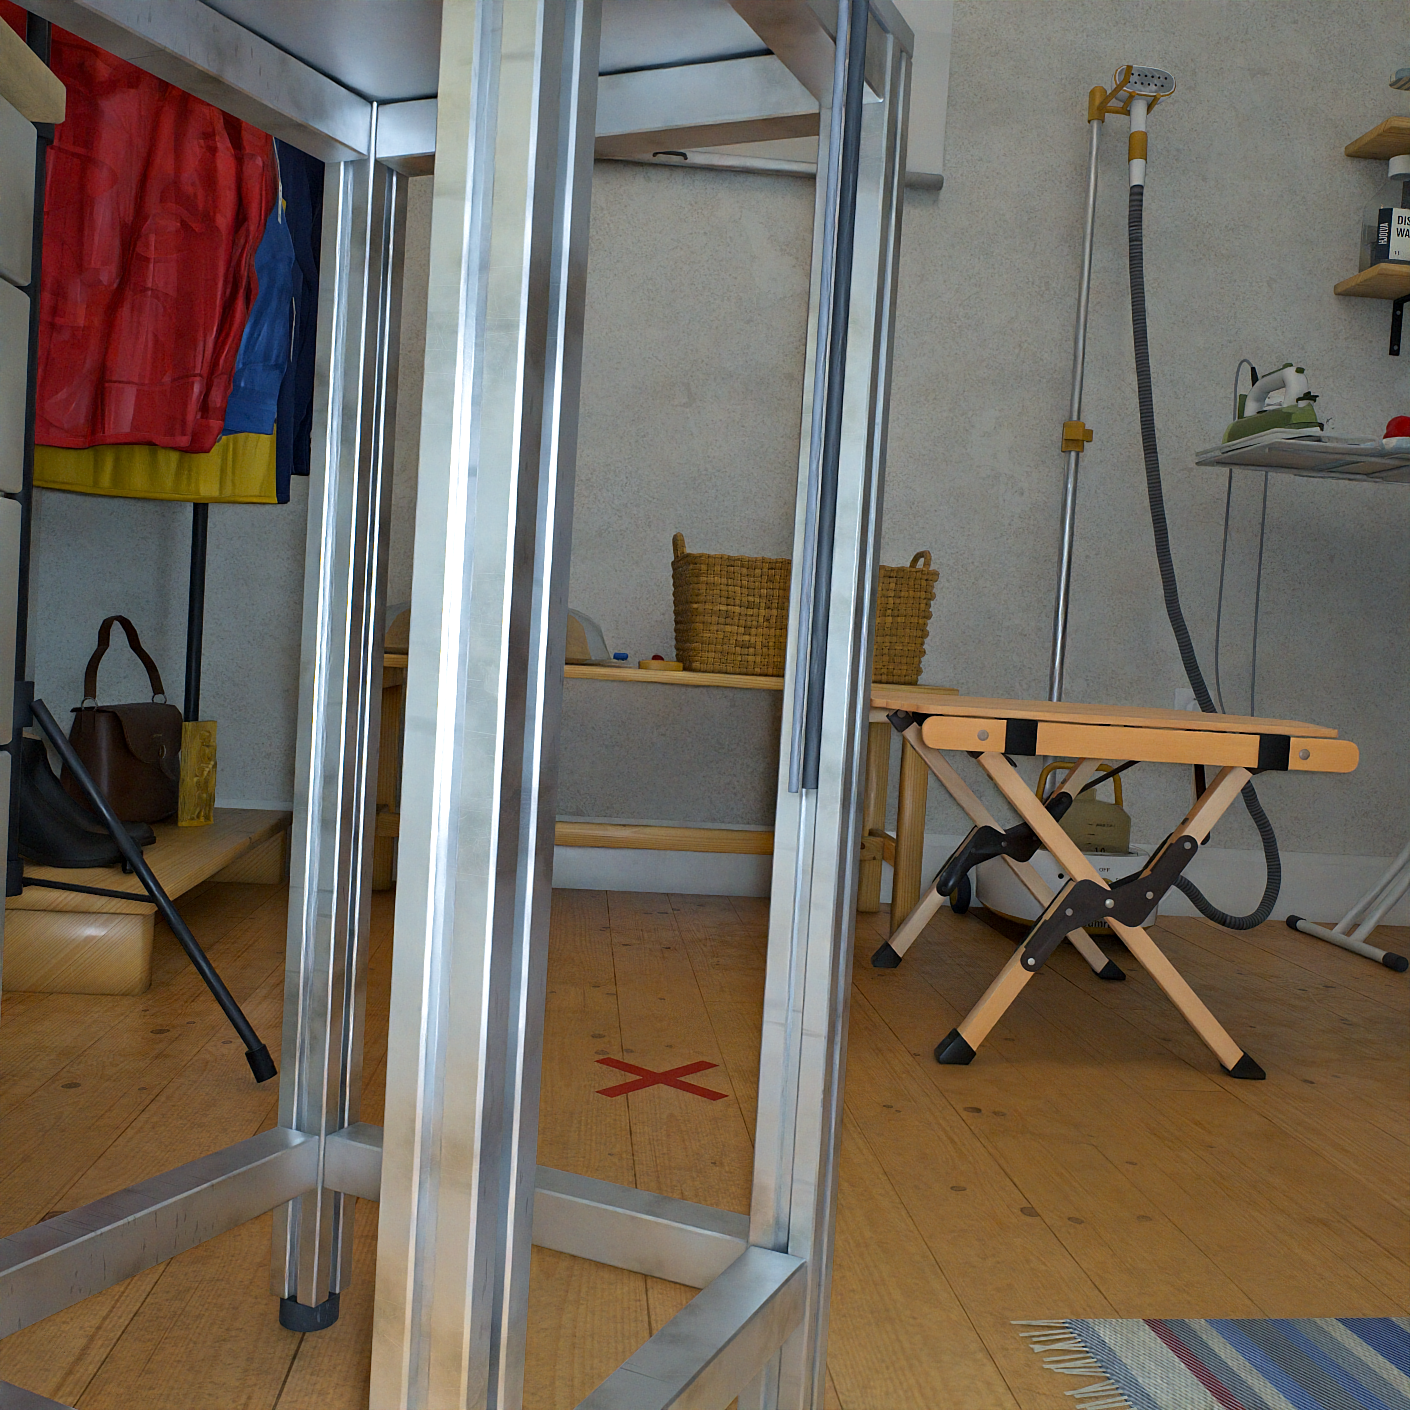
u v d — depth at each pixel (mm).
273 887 2547
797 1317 785
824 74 735
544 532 483
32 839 1901
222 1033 1629
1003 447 2783
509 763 469
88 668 2224
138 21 738
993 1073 1660
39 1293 740
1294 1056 1819
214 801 2407
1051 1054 1758
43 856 1898
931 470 2771
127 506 2633
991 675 2802
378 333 940
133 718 2257
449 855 481
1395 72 2719
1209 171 2795
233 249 1885
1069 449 2671
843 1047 818
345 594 925
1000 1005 1687
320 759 944
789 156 2688
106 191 1894
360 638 936
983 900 2586
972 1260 1134
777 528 2749
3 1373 879
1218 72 2787
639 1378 653
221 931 2162
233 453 2168
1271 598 2849
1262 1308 1080
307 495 2663
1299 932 2738
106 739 2210
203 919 2240
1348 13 2806
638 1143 1354
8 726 1061
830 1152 814
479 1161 471
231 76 799
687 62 822
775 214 2719
